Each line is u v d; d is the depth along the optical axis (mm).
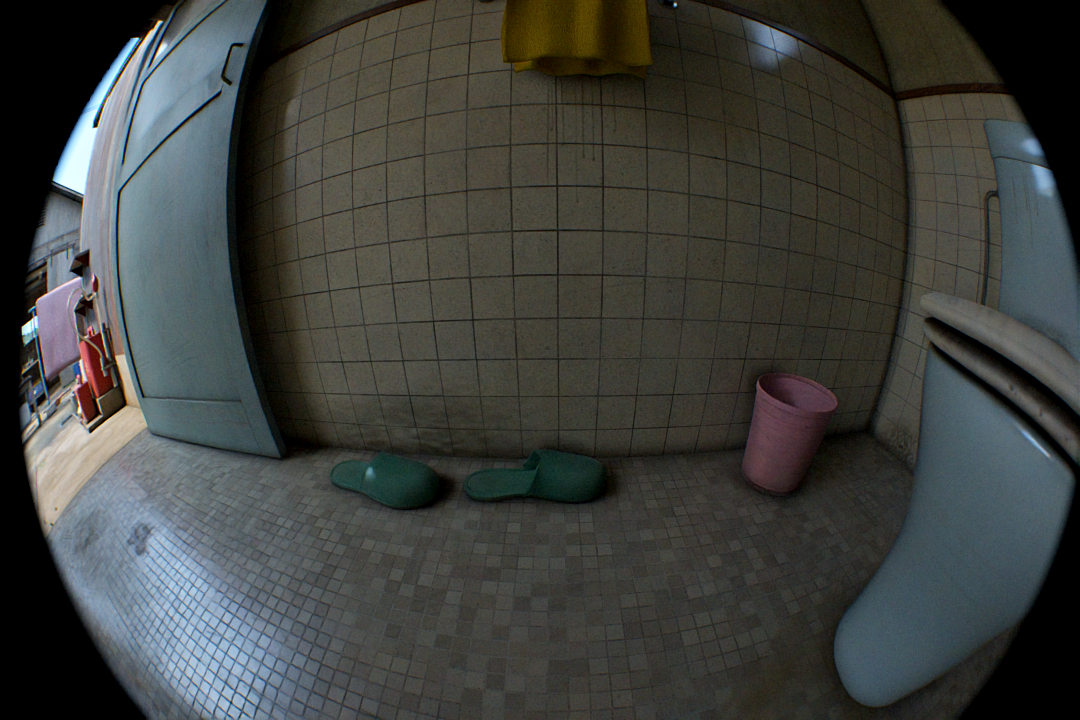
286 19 271
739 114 420
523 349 596
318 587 345
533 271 544
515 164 476
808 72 352
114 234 286
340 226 504
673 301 560
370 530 474
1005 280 132
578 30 316
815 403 534
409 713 206
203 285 447
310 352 599
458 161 471
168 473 449
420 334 586
